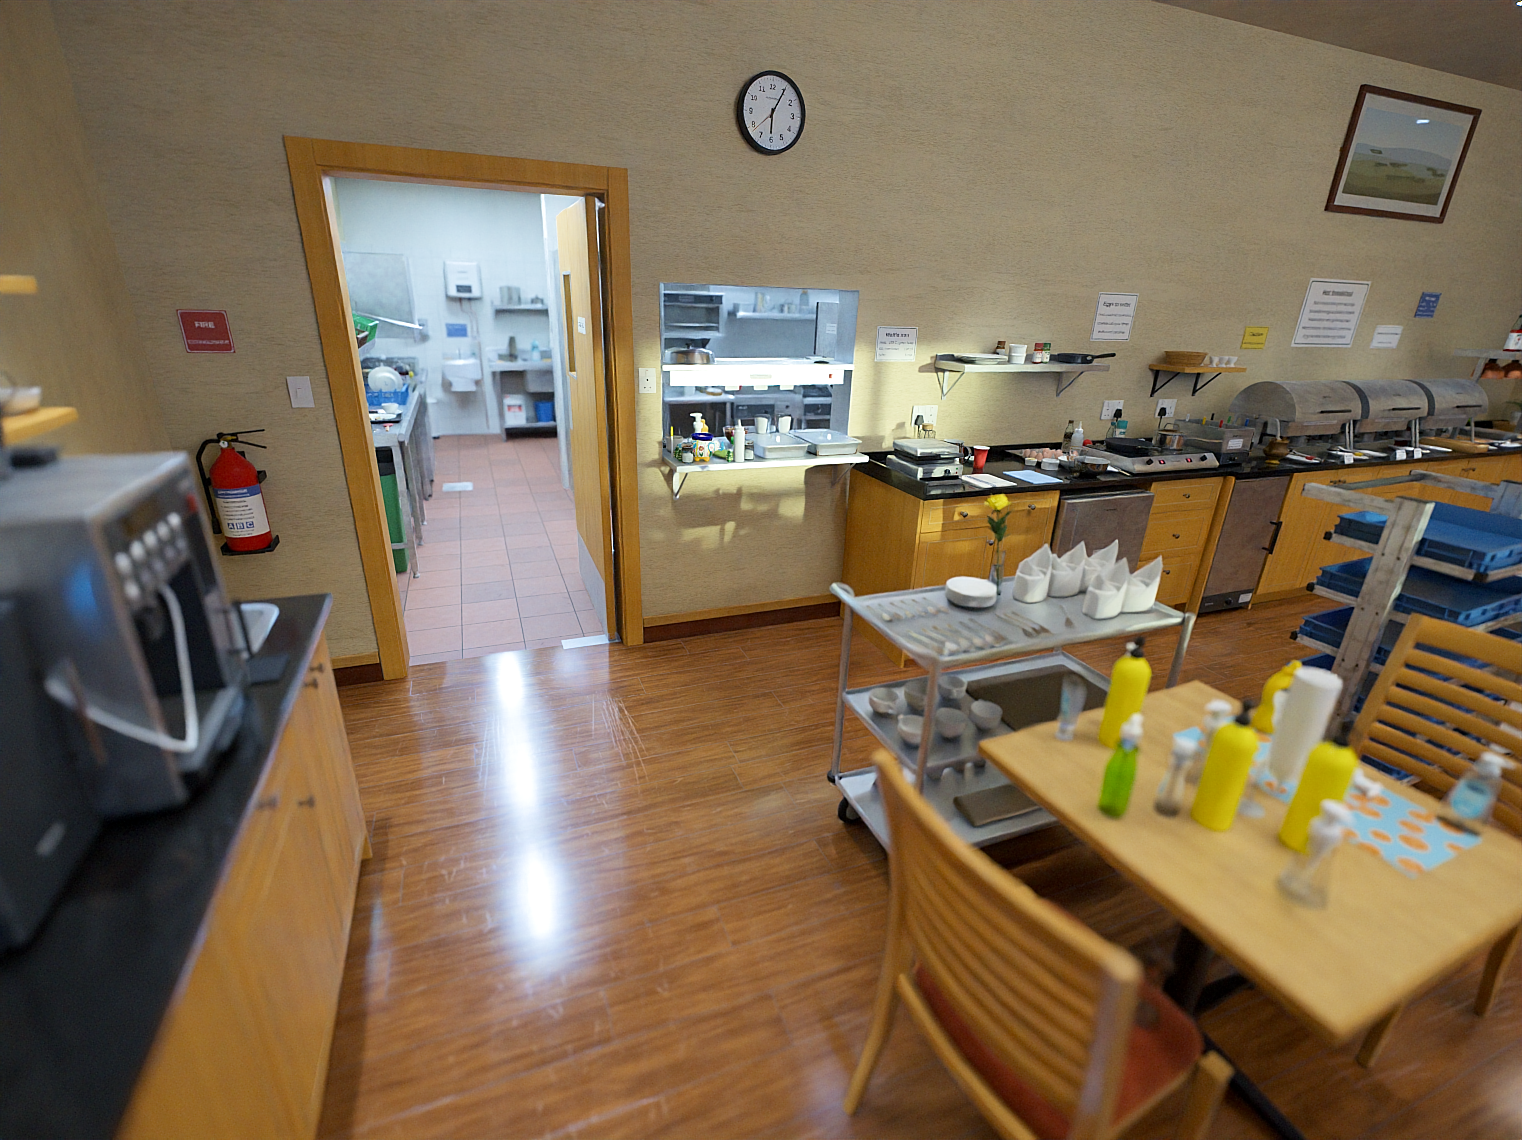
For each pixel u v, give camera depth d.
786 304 6.527
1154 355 4.314
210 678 1.355
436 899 2.120
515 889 2.165
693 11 2.810
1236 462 4.021
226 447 2.666
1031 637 1.987
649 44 2.795
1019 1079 1.220
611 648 3.649
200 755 1.172
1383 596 2.212
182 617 1.302
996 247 3.665
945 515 3.316
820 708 3.178
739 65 2.937
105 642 1.018
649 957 1.958
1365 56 4.100
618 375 3.182
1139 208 3.901
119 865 1.038
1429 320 5.153
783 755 2.843
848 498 3.866
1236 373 4.624
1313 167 4.250
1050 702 2.283
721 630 3.855
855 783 2.398
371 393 5.122
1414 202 4.654
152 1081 0.864
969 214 3.546
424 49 2.550
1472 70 4.317
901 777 1.202
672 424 6.727
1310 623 2.458
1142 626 2.060
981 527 3.425
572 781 2.650
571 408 4.068
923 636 1.973
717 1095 1.626
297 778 1.591
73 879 1.012
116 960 0.894
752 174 3.105
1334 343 4.860
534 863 2.266
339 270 2.724
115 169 2.367
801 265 3.326
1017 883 2.252
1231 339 4.501
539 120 2.751
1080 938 0.909
